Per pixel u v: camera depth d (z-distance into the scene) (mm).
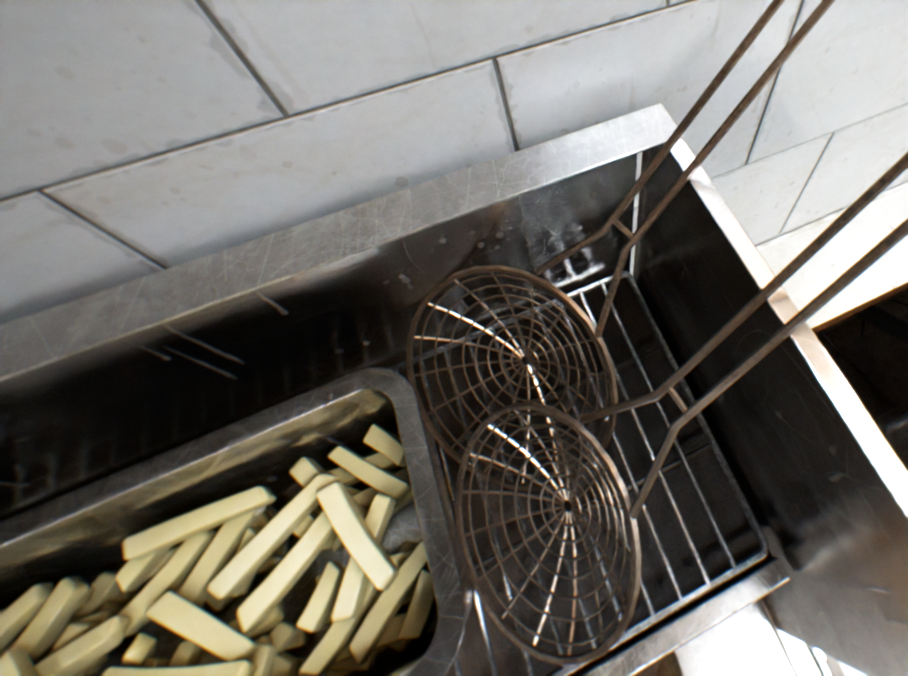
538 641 364
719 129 288
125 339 289
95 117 210
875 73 452
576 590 359
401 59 247
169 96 215
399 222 283
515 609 353
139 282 263
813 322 618
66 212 236
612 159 308
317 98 245
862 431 228
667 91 351
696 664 462
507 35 262
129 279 281
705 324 367
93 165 224
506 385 416
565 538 361
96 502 301
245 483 362
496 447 407
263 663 298
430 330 434
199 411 380
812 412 257
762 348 254
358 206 289
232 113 233
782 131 463
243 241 294
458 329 455
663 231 384
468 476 421
